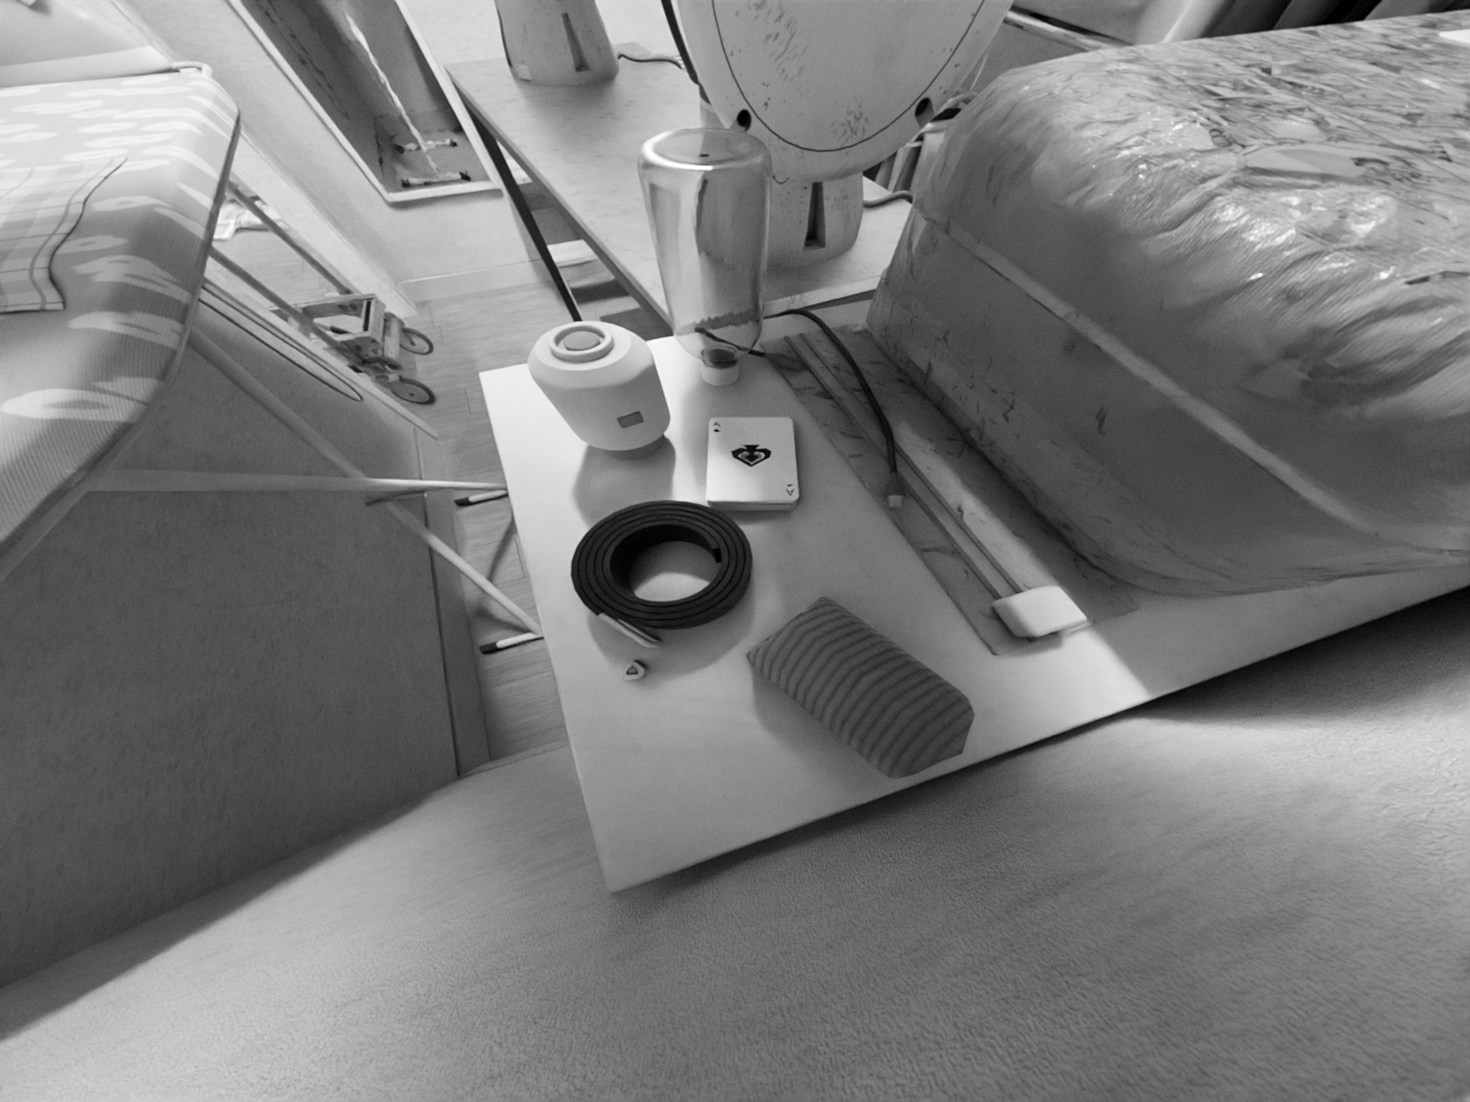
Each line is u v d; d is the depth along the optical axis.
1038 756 0.181
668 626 0.171
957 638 0.193
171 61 0.896
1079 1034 0.072
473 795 0.532
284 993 0.168
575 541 0.218
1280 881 0.090
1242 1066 0.062
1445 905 0.076
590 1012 0.110
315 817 0.525
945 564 0.211
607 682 0.184
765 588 0.205
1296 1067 0.060
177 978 0.217
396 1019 0.131
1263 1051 0.063
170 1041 0.158
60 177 0.292
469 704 0.877
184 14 0.901
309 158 1.164
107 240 0.253
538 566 0.211
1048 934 0.094
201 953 0.244
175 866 0.397
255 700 0.520
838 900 0.126
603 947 0.137
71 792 0.359
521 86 0.613
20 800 0.334
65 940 0.326
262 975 0.191
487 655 0.965
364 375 1.420
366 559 0.797
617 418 0.191
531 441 0.251
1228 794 0.122
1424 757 0.114
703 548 0.215
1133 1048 0.068
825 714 0.141
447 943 0.170
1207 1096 0.060
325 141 1.142
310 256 1.098
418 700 0.764
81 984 0.252
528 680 0.938
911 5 0.155
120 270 0.239
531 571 0.209
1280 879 0.090
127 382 0.217
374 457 0.959
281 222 1.845
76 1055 0.168
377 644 0.733
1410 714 0.134
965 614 0.198
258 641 0.553
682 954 0.122
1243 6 0.454
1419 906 0.077
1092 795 0.141
